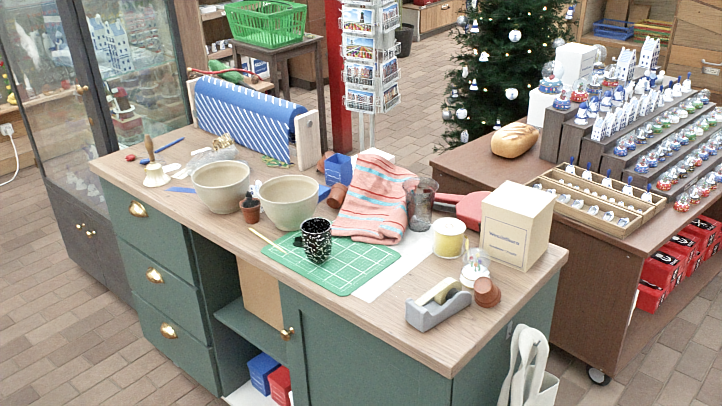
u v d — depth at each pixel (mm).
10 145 3961
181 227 1767
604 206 2044
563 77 2737
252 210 1617
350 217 1646
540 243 1445
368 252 1505
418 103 4906
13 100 3813
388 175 1701
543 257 1470
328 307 1374
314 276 1426
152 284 2116
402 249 1517
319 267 1456
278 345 1819
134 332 2613
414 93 5123
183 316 2039
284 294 1516
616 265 1964
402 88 5232
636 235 1934
